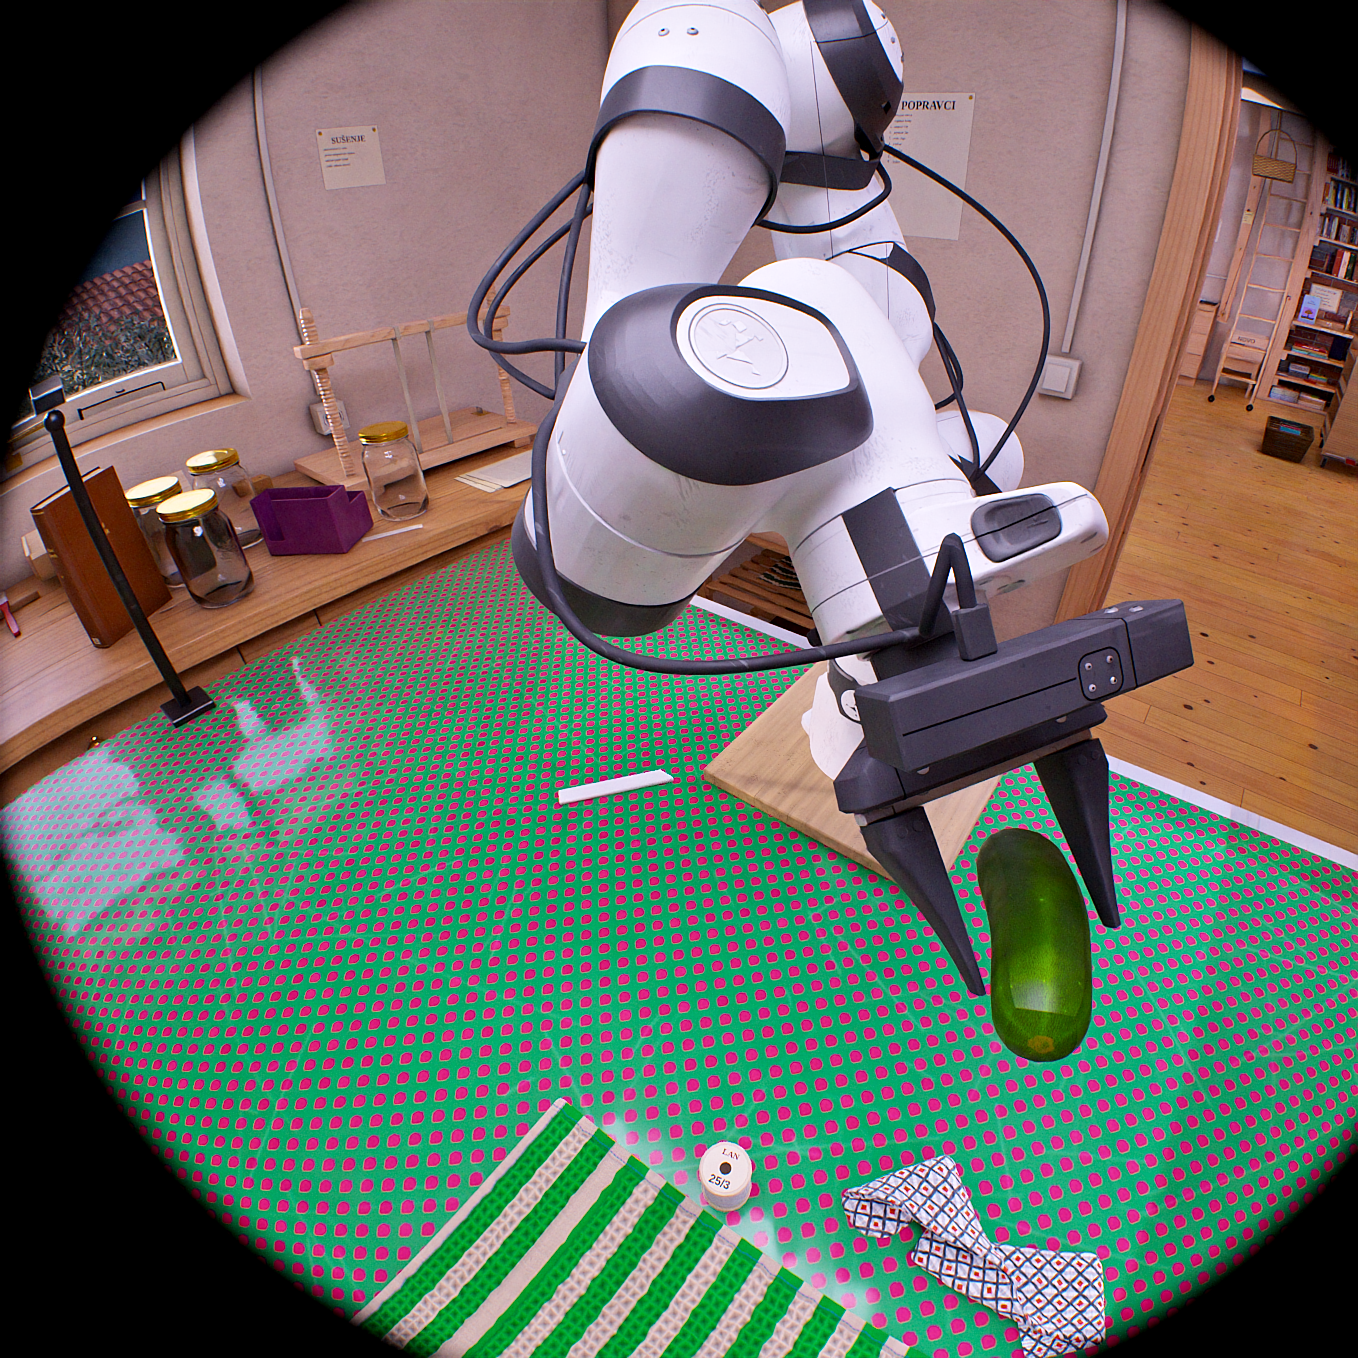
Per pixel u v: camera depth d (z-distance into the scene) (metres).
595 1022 0.554
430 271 1.569
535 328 1.873
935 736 0.211
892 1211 0.437
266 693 0.899
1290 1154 0.444
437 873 0.671
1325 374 5.701
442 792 0.761
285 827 0.710
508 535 1.377
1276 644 2.543
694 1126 0.489
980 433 0.583
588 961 0.600
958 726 0.213
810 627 1.657
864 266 0.518
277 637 1.068
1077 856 0.295
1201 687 2.313
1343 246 5.069
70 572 0.829
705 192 0.339
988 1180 0.455
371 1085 0.499
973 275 1.442
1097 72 1.100
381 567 1.141
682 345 0.223
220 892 0.636
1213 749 2.054
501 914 0.636
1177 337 1.259
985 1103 0.501
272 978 0.567
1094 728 2.136
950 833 0.701
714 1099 0.506
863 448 0.270
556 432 0.265
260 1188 0.422
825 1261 0.415
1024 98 1.201
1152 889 0.662
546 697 0.902
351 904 0.636
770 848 0.705
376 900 0.642
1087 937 0.269
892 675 0.287
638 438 0.223
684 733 0.847
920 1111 0.498
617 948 0.611
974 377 1.555
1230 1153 0.454
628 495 0.244
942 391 1.619
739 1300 0.393
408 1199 0.434
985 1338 0.369
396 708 0.879
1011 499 0.250
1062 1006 0.235
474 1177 0.451
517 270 0.474
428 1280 0.388
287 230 1.277
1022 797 0.766
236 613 0.986
